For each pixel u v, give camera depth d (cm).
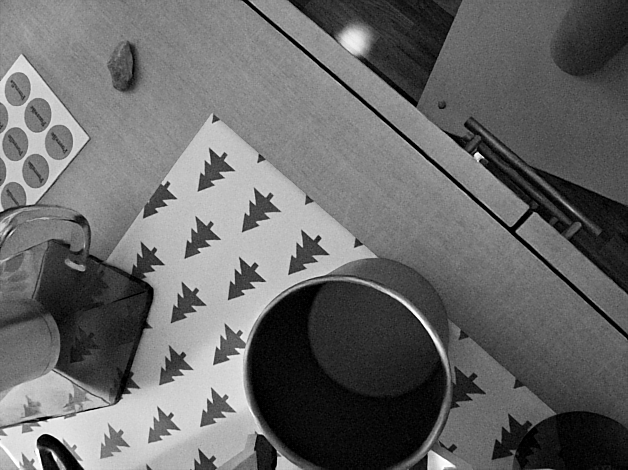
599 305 32.2
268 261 38.1
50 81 42.8
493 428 34.2
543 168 113.8
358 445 29.0
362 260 34.5
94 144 41.8
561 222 63.5
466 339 34.4
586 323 32.4
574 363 32.7
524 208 33.3
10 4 43.7
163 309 40.7
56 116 42.5
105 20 41.1
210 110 38.9
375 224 35.8
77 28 41.8
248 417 39.0
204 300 39.6
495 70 115.6
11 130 43.9
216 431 39.9
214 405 39.8
